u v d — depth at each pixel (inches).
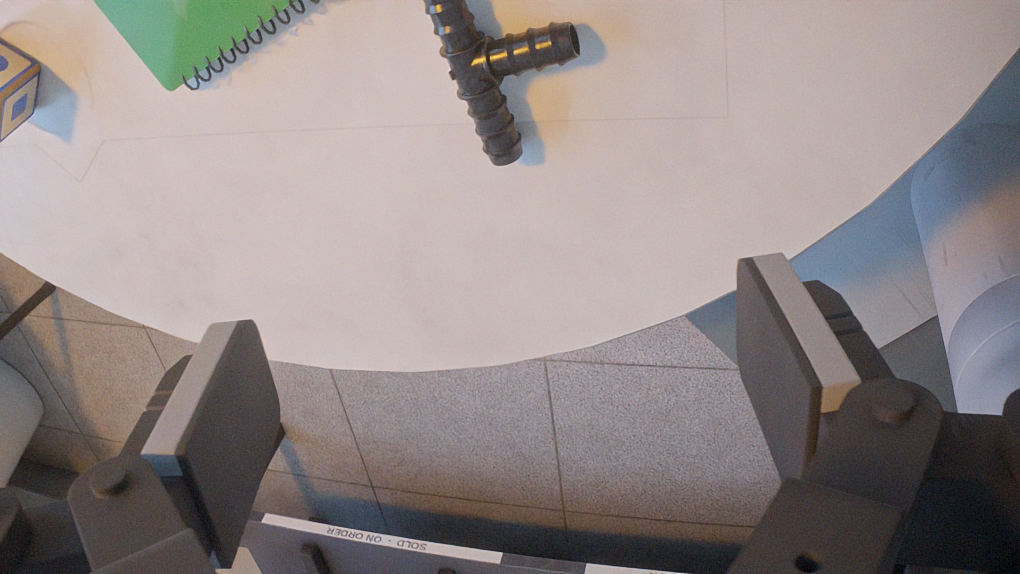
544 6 11.34
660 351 40.36
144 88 14.91
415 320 15.80
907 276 20.05
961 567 3.13
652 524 48.28
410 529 57.74
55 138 16.57
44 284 55.75
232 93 14.25
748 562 2.56
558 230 13.43
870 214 19.56
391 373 48.54
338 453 55.25
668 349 40.10
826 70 10.25
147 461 4.20
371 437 52.88
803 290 4.31
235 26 12.85
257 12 12.56
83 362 60.66
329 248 15.53
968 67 9.35
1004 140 16.25
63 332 59.31
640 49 11.17
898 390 3.25
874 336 21.49
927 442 3.00
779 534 2.62
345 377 50.27
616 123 11.96
